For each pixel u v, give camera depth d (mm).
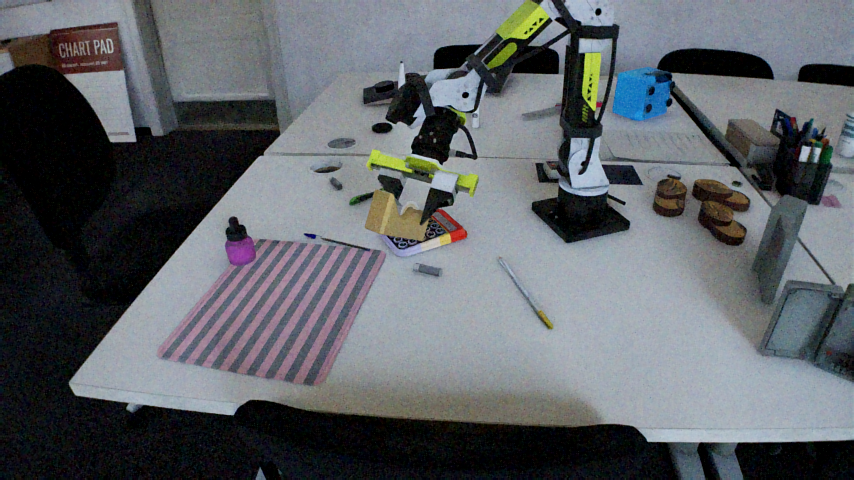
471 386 703
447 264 939
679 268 907
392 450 518
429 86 890
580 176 965
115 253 1447
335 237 1025
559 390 691
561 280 890
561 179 1015
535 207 1072
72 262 1477
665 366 717
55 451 1451
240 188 1218
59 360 1779
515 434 528
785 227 774
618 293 856
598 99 1711
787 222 786
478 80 854
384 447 520
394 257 962
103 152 1498
